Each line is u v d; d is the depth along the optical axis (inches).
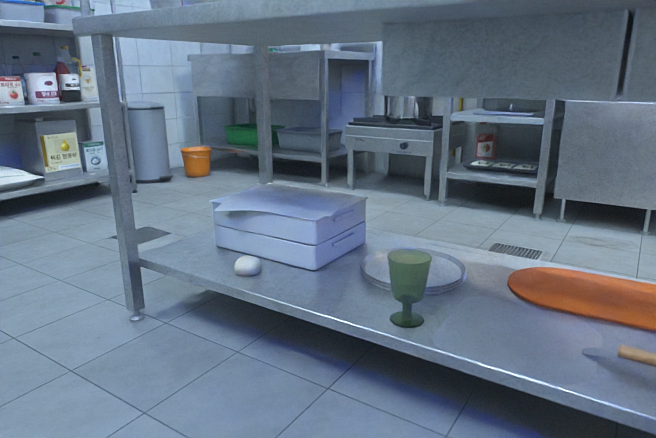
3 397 45.69
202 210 108.19
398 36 40.90
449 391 46.31
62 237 90.57
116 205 55.70
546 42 34.97
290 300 47.40
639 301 46.14
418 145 112.94
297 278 52.50
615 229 94.01
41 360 51.59
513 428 41.46
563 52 34.54
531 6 30.73
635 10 31.76
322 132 125.44
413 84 41.16
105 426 41.87
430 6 30.56
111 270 75.23
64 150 112.08
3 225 97.93
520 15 35.51
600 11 32.78
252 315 61.04
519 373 35.65
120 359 51.71
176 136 155.28
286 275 53.29
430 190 114.68
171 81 150.61
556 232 92.37
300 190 65.64
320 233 53.83
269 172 76.21
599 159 90.50
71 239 89.46
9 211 107.96
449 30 38.50
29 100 106.34
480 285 50.60
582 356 37.75
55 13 112.96
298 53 122.80
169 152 153.94
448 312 44.91
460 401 44.89
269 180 76.49
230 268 55.27
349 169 125.53
